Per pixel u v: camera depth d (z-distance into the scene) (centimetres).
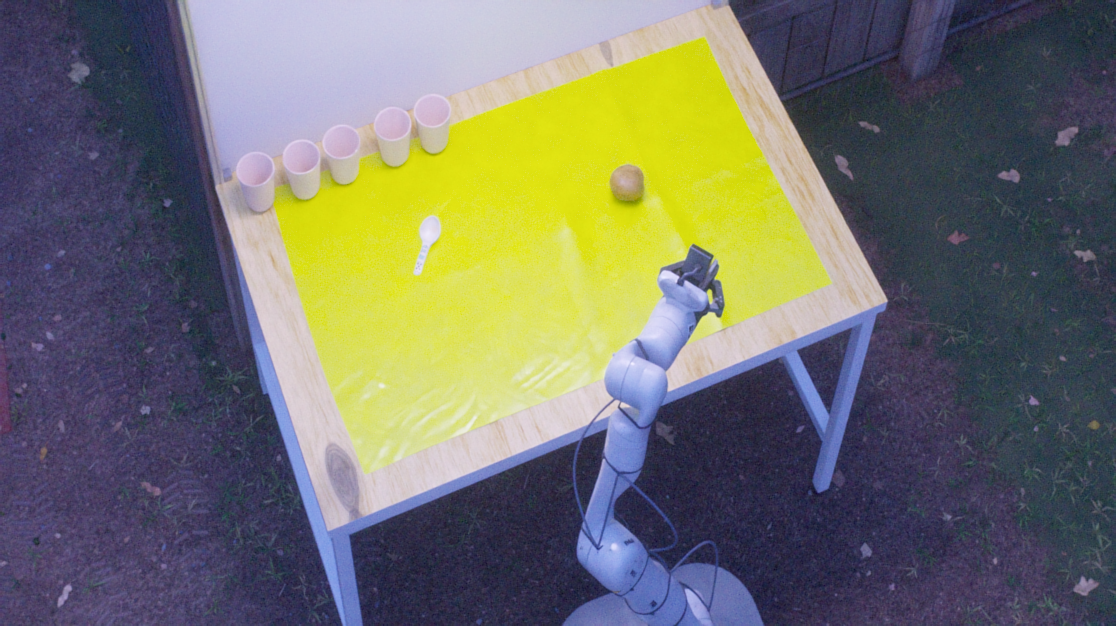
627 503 408.0
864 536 405.6
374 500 324.5
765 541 404.2
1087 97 474.5
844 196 454.7
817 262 354.7
